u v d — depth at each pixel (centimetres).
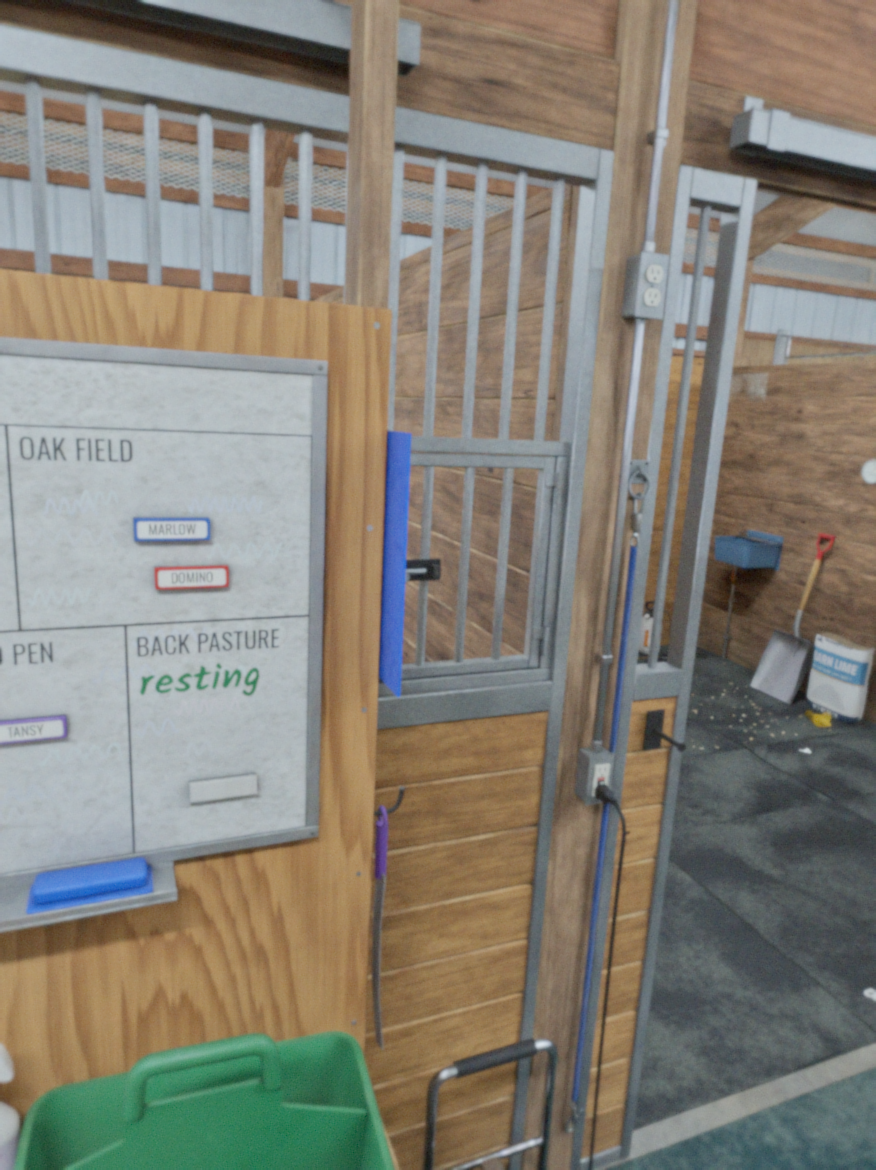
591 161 132.2
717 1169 192.6
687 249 576.4
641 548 154.1
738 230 146.3
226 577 88.1
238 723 93.4
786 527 552.3
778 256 641.2
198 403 83.7
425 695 143.2
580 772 158.3
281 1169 90.8
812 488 530.3
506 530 143.8
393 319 127.3
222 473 86.3
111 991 96.2
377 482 94.5
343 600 96.2
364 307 89.3
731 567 603.8
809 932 283.5
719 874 317.1
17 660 82.7
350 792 102.6
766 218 563.1
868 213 558.0
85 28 102.2
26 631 82.3
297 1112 89.7
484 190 128.3
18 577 80.9
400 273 236.5
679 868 319.9
